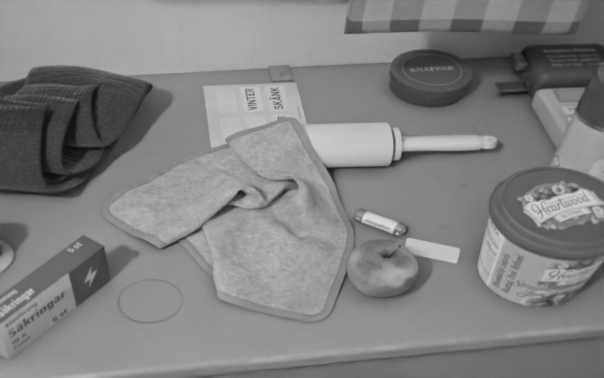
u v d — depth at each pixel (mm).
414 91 1002
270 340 765
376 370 837
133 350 750
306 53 1059
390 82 1039
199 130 970
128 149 941
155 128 969
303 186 862
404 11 826
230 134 967
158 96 1011
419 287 818
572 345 855
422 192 913
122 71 1040
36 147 842
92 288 785
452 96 1012
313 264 828
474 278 829
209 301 794
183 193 883
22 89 924
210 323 775
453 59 1042
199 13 988
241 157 912
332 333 774
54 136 861
